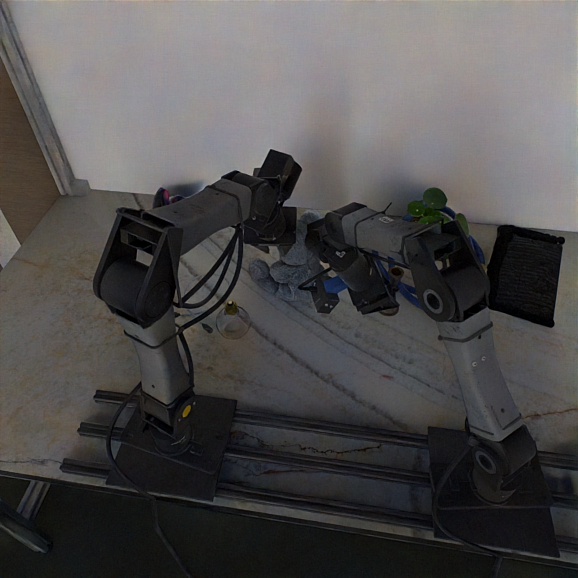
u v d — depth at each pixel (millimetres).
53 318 1084
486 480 723
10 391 956
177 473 814
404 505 800
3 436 891
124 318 607
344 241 828
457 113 1083
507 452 684
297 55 1044
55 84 1186
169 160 1301
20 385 965
